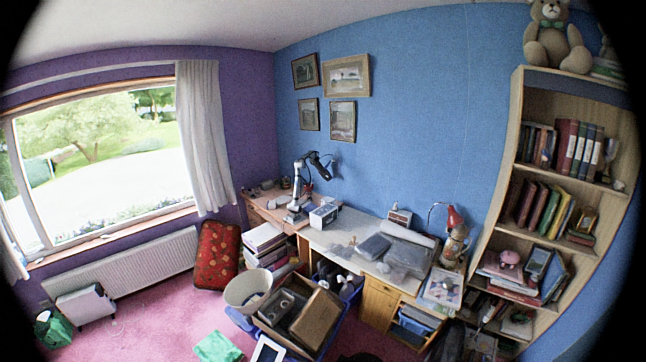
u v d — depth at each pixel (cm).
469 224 108.0
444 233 122.9
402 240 120.6
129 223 138.4
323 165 194.7
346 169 175.5
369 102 141.4
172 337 104.6
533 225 63.1
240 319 109.8
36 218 62.0
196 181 162.7
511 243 85.0
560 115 51.2
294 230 146.9
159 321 115.1
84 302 79.7
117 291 113.5
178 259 163.8
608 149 27.7
